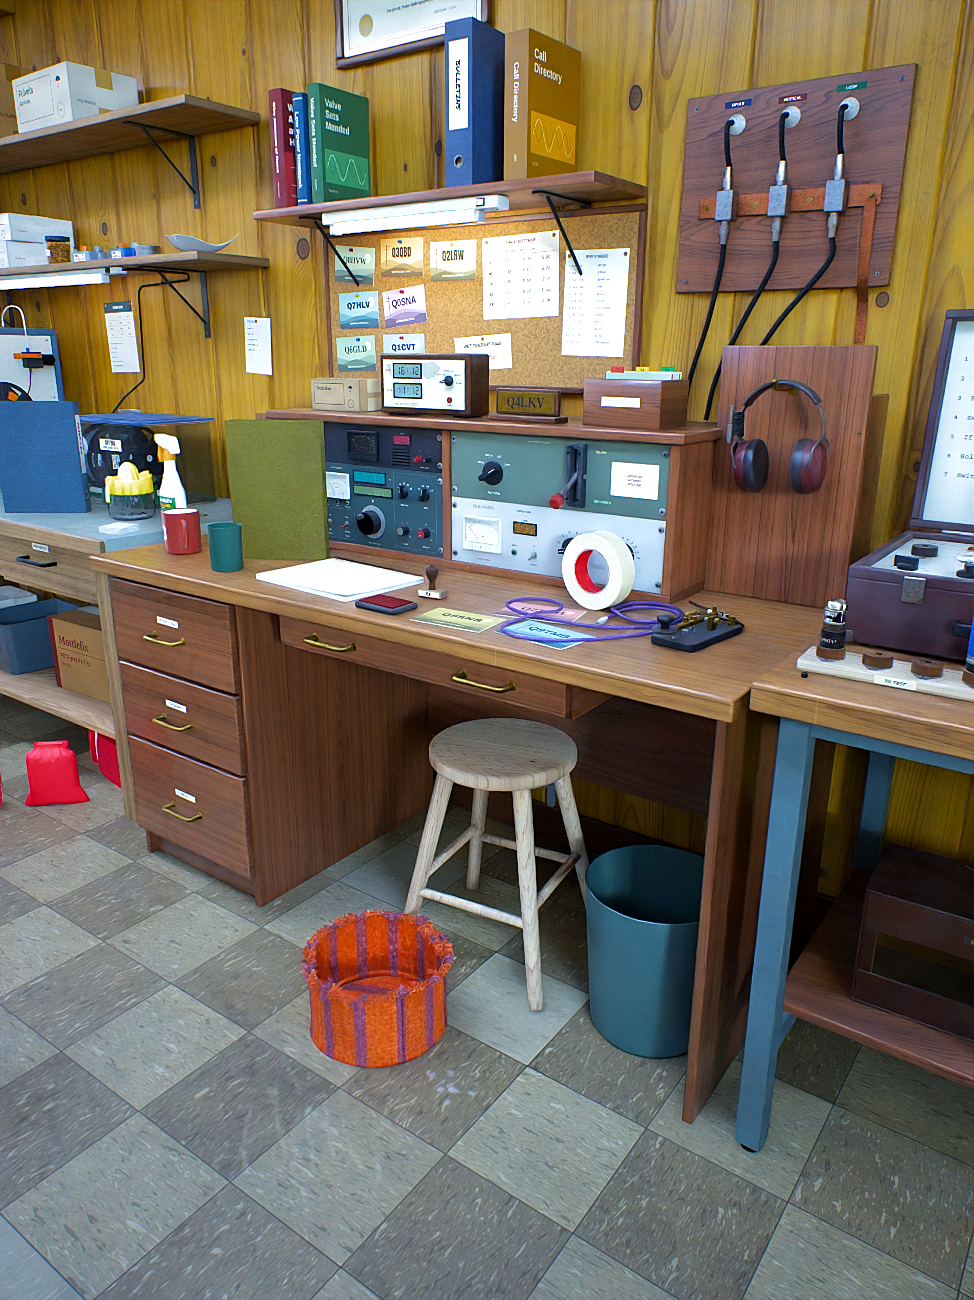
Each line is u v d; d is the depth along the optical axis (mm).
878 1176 1395
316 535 2000
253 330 2562
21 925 1990
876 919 1392
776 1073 1593
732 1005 1552
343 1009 1572
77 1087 1554
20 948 1914
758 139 1668
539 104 1741
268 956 1893
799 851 1283
